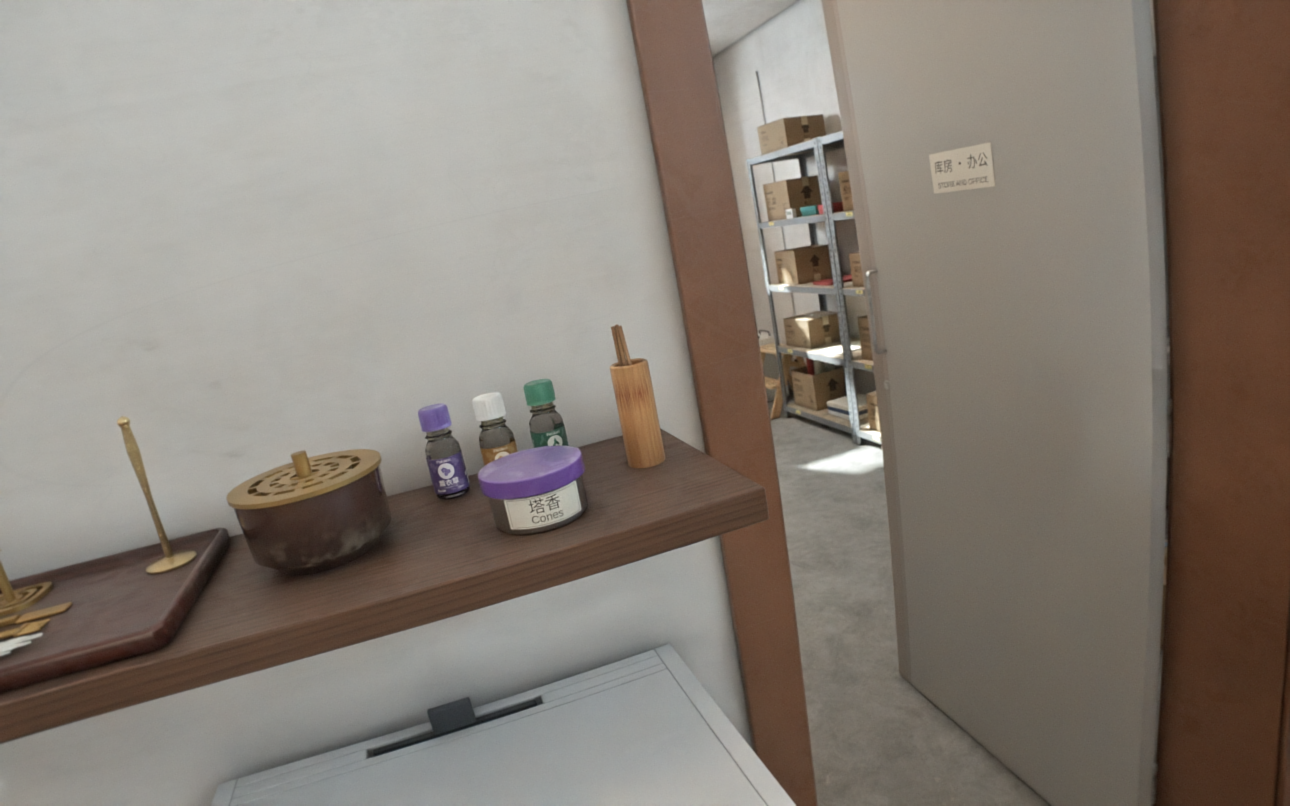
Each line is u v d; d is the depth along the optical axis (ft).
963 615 5.983
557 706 1.904
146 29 1.506
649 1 1.824
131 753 1.738
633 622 2.141
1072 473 4.453
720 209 1.979
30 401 1.549
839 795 5.895
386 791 1.655
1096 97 3.617
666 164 1.911
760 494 1.446
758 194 18.956
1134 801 4.403
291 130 1.644
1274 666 3.502
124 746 1.730
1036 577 4.986
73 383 1.574
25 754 1.656
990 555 5.468
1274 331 3.168
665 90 1.877
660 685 1.917
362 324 1.771
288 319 1.712
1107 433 4.104
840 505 11.879
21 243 1.495
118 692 1.118
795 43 15.507
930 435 5.937
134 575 1.503
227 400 1.694
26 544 1.590
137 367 1.616
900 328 6.012
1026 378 4.691
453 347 1.851
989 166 4.541
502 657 2.027
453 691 1.997
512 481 1.387
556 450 1.542
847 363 14.302
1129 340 3.807
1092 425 4.208
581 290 1.934
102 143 1.516
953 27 4.495
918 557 6.514
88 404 1.592
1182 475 3.808
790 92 16.246
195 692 1.769
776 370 19.061
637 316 1.994
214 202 1.615
